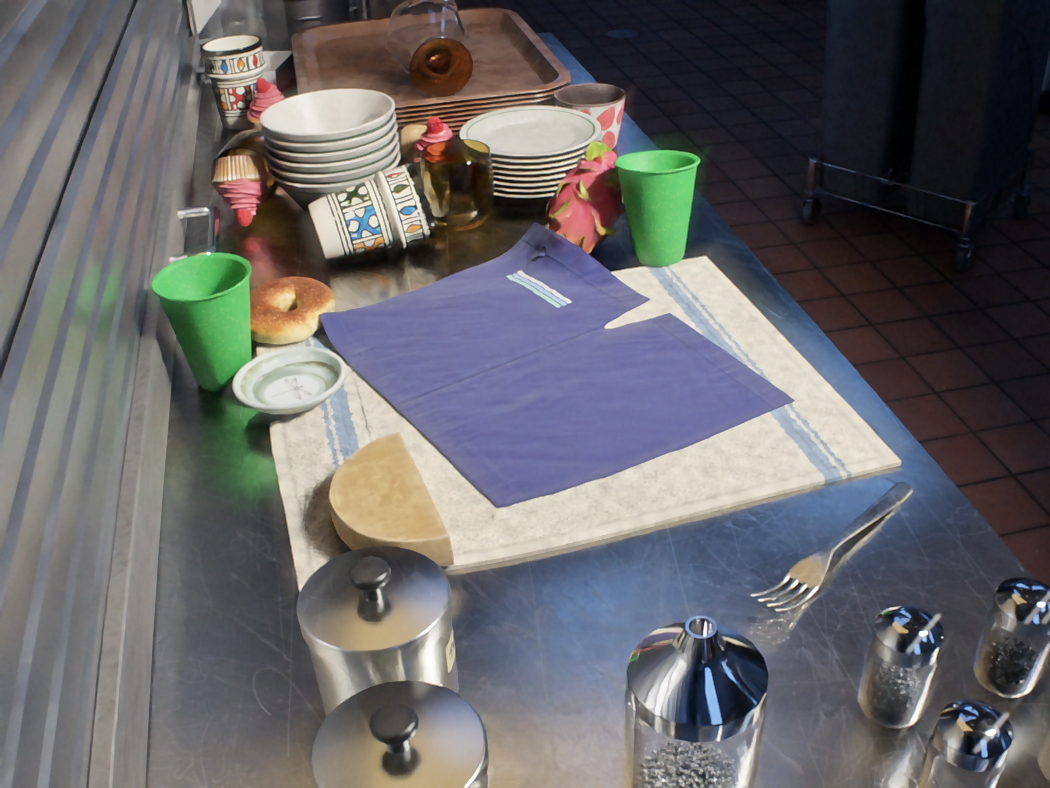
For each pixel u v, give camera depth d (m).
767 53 4.703
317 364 0.959
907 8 2.762
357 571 0.610
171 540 0.799
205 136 1.508
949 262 3.033
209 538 0.799
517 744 0.638
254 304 1.027
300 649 0.706
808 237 3.183
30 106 0.681
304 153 1.171
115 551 0.695
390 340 1.010
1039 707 0.640
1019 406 2.444
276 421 0.913
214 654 0.704
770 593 0.733
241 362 0.954
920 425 2.397
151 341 0.915
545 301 1.059
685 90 4.306
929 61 2.759
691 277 1.095
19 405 0.546
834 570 0.748
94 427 0.719
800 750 0.625
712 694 0.516
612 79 4.446
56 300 0.655
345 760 0.528
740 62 4.600
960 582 0.733
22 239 0.625
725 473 0.835
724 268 1.119
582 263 1.097
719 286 1.078
